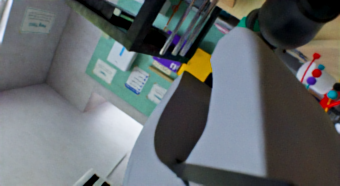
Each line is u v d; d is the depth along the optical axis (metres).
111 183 1.719
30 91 2.252
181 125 0.094
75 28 2.267
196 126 0.100
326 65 0.383
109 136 2.416
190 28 0.391
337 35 0.274
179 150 0.083
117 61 2.066
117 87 2.267
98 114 2.693
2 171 1.278
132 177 0.074
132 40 0.726
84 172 1.736
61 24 2.230
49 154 1.675
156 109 0.108
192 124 0.099
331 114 7.729
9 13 1.535
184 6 1.873
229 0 0.423
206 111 0.108
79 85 2.438
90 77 2.329
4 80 1.908
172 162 0.070
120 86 2.254
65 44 2.356
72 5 0.893
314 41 0.345
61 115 2.231
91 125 2.401
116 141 2.408
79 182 1.539
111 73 2.244
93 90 2.398
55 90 2.567
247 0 0.401
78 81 2.428
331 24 0.257
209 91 0.127
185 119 0.097
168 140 0.083
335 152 0.060
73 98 2.512
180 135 0.091
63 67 2.443
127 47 0.742
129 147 2.446
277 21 0.218
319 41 0.327
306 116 0.054
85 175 1.639
